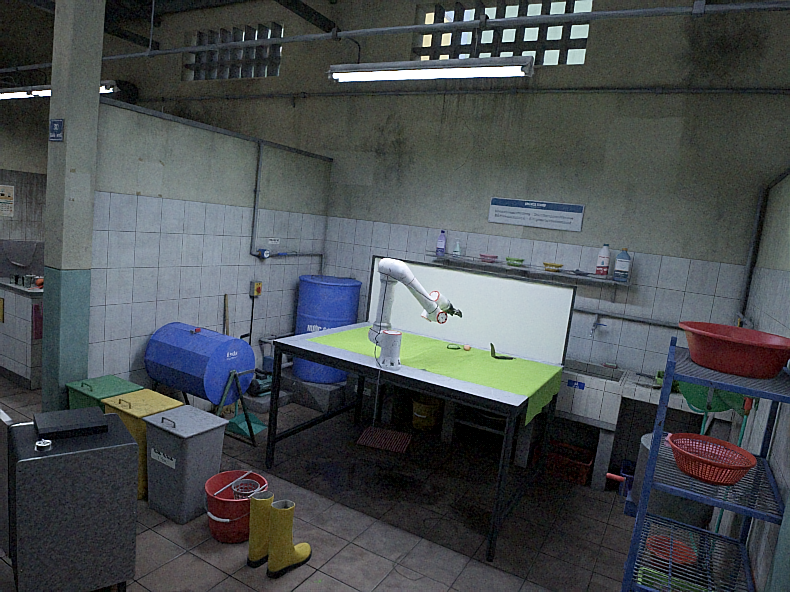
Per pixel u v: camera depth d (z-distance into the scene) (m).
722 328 2.129
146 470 3.038
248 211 4.512
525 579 2.727
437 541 2.980
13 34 6.399
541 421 4.316
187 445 2.767
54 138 3.103
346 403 4.854
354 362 3.183
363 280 5.323
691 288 3.924
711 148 3.808
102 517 2.149
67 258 3.184
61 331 3.223
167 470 2.842
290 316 5.241
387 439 4.303
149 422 2.860
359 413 4.550
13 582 2.256
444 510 3.328
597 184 4.209
